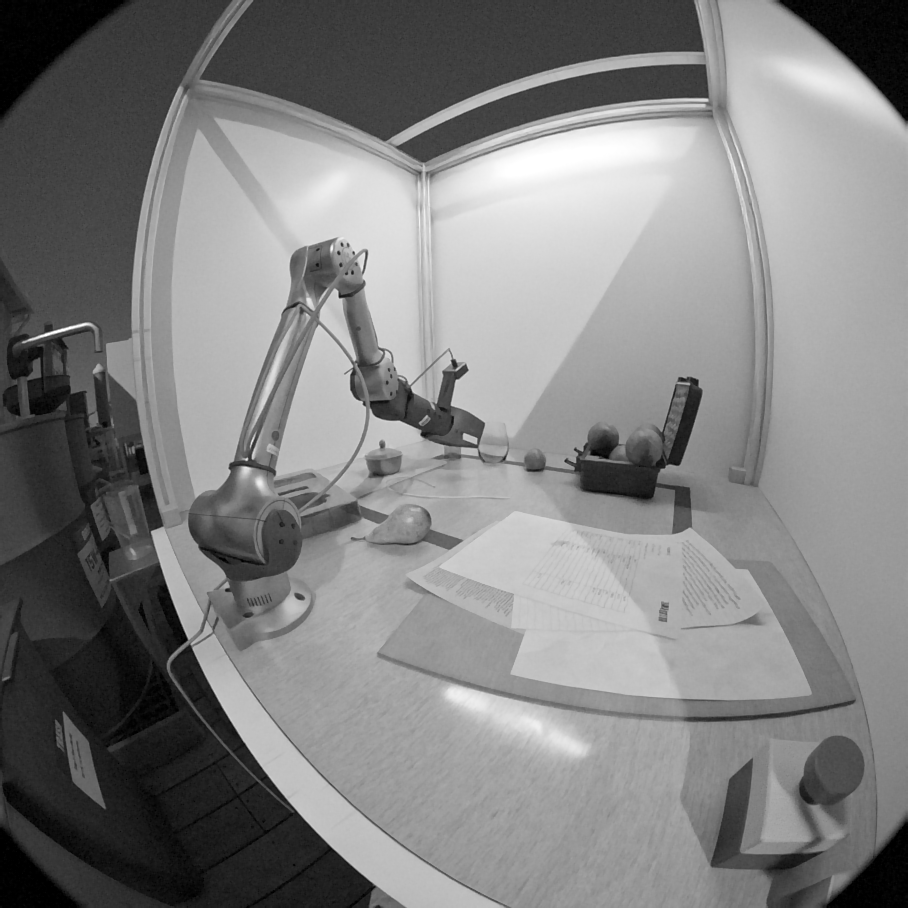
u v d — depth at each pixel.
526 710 0.201
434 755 0.169
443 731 0.188
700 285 0.592
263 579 0.276
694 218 0.535
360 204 0.783
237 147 0.444
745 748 0.119
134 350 0.416
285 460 0.779
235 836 0.370
